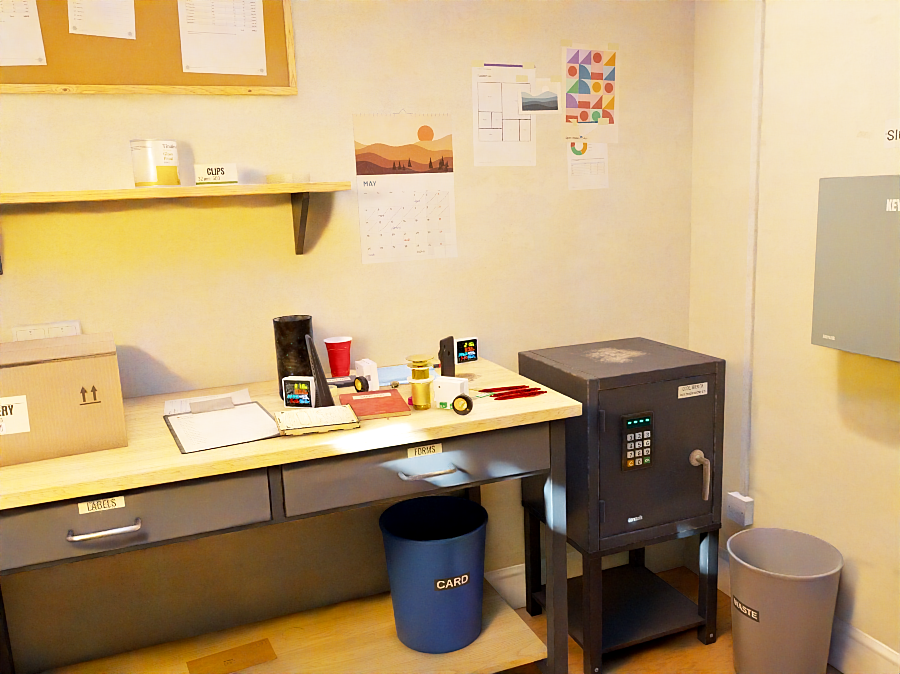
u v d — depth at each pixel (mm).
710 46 2411
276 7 1985
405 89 2157
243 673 1971
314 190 1890
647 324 2592
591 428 2032
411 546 1944
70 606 2055
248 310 2099
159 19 1890
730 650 2293
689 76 2492
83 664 2040
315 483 1604
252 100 2014
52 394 1525
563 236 2419
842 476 2108
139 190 1746
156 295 2006
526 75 2282
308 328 1935
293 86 2027
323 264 2154
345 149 2124
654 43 2425
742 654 2128
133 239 1963
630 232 2507
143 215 1963
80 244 1921
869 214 1821
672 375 2101
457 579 1973
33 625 2029
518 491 2513
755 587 2035
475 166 2272
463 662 1978
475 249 2316
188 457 1517
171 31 1904
